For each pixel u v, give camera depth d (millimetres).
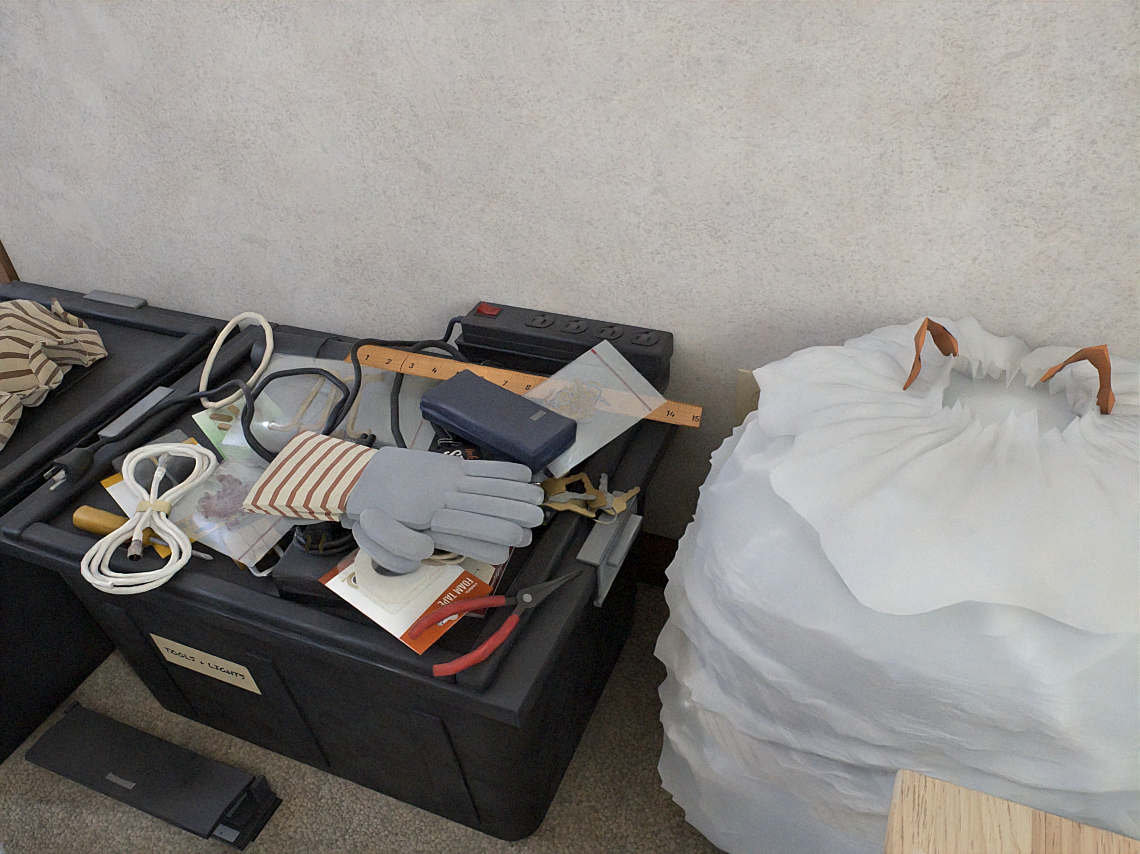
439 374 965
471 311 1043
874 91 777
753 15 779
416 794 975
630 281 986
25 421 1083
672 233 932
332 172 1059
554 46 865
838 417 737
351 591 773
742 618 707
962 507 641
